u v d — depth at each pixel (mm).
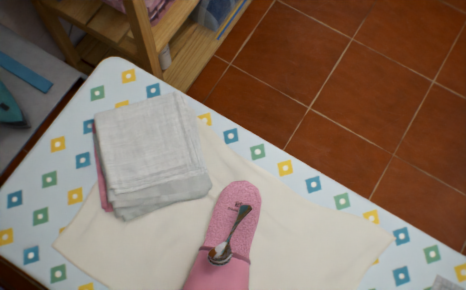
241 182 738
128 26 1327
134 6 1061
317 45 1856
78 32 1737
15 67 825
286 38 1865
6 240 728
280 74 1817
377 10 1905
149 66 1318
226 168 763
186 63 1719
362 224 736
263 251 724
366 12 1902
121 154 749
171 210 743
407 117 1764
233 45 1855
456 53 1846
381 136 1741
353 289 706
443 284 709
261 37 1866
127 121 771
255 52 1846
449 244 1622
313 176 760
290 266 717
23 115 784
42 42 1586
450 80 1811
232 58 1838
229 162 766
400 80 1810
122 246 725
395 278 712
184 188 740
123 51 1348
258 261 719
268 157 770
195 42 1745
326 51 1848
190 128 769
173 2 1342
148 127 766
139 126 767
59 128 785
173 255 722
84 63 1739
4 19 1380
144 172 742
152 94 804
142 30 1154
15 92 815
